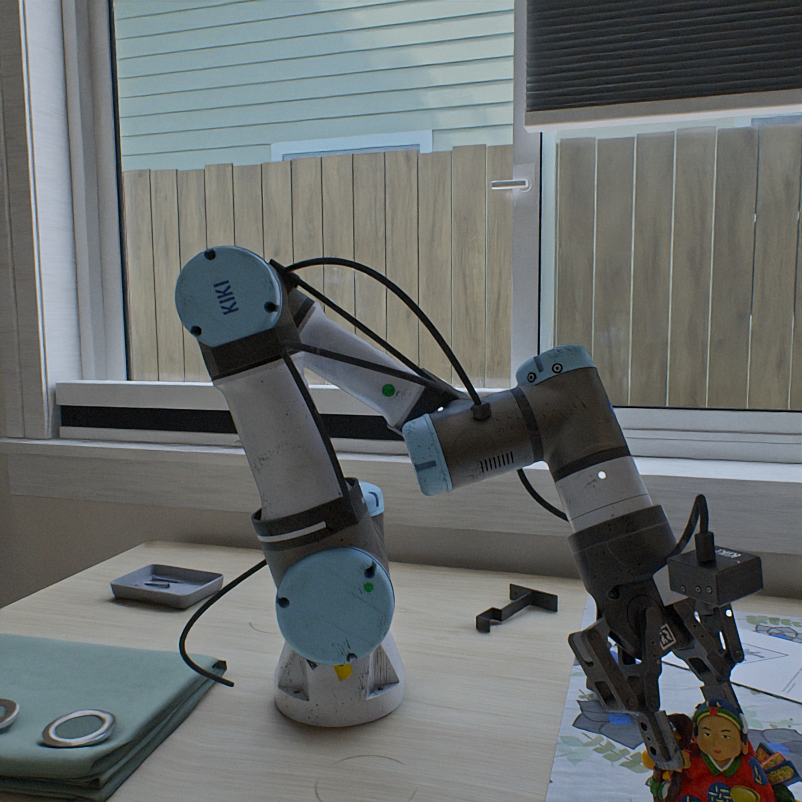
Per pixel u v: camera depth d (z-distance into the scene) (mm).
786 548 1048
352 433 1254
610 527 552
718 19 1043
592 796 594
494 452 581
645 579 543
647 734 530
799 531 1041
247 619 950
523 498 1149
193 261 545
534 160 1196
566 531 1135
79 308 1472
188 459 1281
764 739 672
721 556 504
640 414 1191
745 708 725
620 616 545
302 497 583
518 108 1195
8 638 839
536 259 1212
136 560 1184
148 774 630
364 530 599
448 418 590
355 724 702
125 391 1367
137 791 607
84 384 1391
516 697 751
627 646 551
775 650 842
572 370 591
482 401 582
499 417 582
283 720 712
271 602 1006
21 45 1331
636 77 1082
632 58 1077
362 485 753
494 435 580
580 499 571
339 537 581
